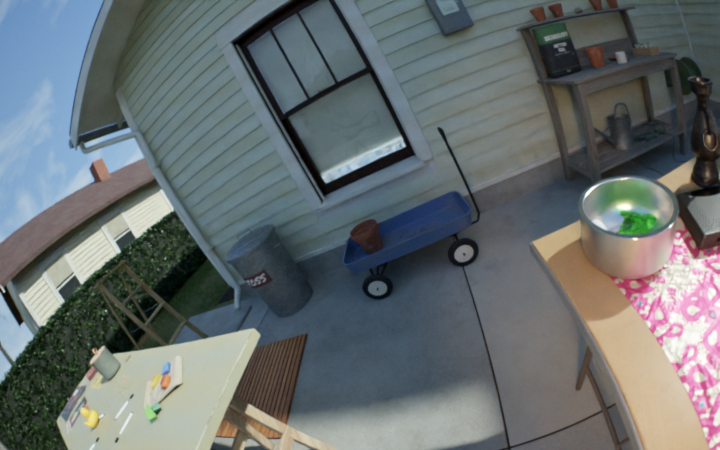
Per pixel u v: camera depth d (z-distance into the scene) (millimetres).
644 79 1289
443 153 1947
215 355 675
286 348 1757
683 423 94
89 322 2621
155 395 578
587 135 1296
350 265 1716
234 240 2471
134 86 1790
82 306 2607
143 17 1462
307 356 1628
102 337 2762
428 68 1670
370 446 930
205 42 1640
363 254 1937
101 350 852
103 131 1999
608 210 409
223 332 2331
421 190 2086
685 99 1260
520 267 1426
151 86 1804
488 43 1531
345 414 1134
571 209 1565
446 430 864
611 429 403
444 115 1811
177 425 452
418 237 1617
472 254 1647
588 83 1141
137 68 1708
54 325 1962
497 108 1740
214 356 673
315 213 2272
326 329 1793
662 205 295
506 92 1674
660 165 1281
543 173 1903
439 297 1568
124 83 1774
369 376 1293
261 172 2126
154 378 641
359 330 1642
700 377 114
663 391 149
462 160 1945
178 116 1938
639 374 193
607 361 242
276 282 2019
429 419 943
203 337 2448
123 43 1538
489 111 1759
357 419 1084
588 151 1360
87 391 820
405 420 986
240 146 2040
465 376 1047
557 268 425
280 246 2093
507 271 1457
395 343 1419
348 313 1842
